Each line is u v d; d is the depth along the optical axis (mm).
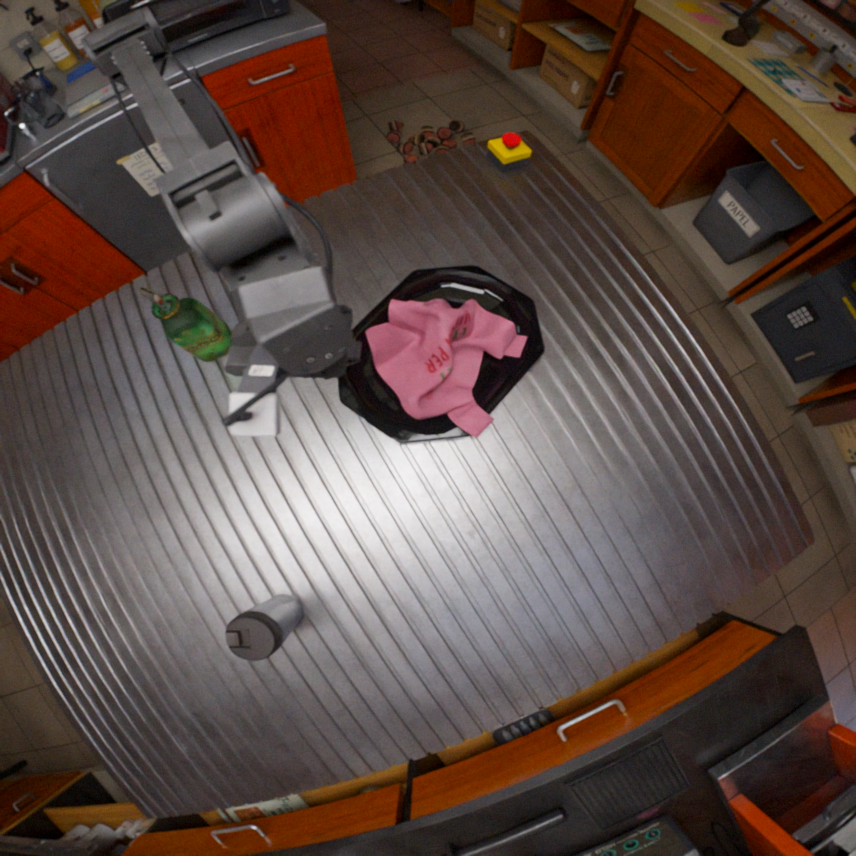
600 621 750
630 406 816
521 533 777
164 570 758
